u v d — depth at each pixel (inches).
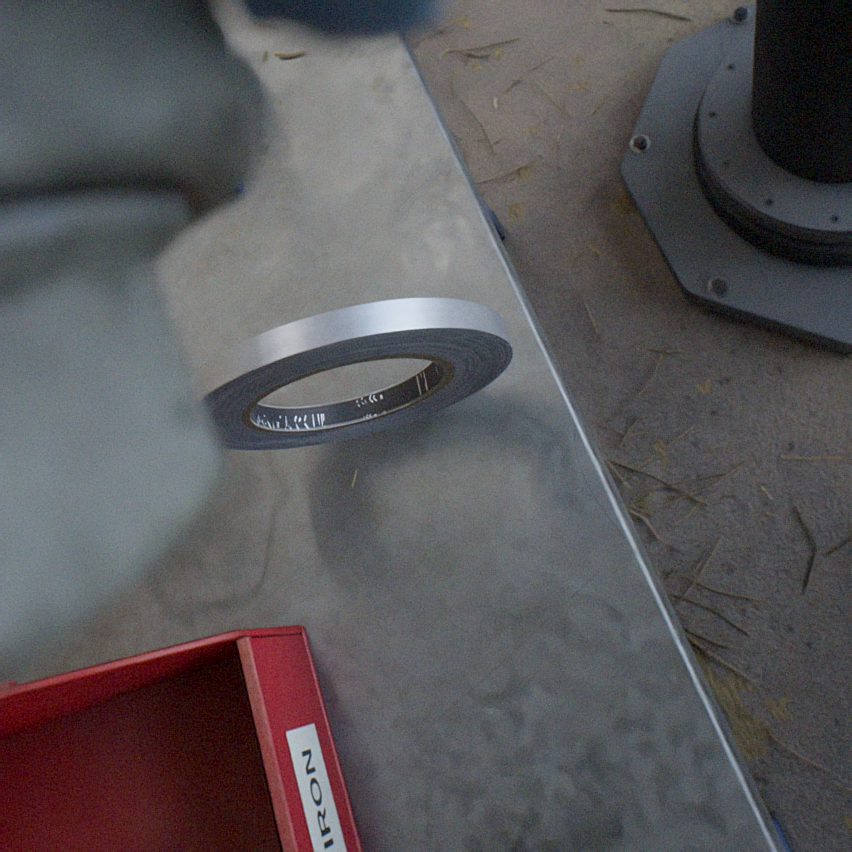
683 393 42.30
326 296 16.10
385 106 16.88
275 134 18.01
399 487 14.21
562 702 12.04
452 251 15.15
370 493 14.42
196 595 15.37
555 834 11.57
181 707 14.65
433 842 12.25
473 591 13.11
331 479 14.84
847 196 36.79
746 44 41.03
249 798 13.58
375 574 13.93
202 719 14.39
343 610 13.99
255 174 17.92
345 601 14.02
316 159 17.27
